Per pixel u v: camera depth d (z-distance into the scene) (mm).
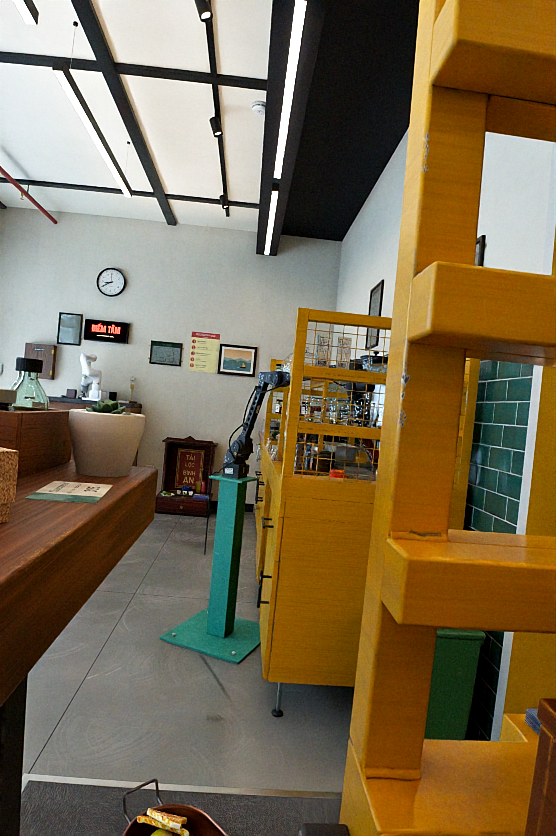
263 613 2087
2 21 2498
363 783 309
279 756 1629
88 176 4337
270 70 2386
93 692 1883
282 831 1325
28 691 1842
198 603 2841
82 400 4849
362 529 1814
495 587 275
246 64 2707
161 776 1487
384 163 3655
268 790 1471
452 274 269
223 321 5387
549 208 1505
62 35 2580
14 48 2707
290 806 1417
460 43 267
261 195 3861
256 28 2429
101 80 2952
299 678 1815
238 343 5401
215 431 5412
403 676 315
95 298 5307
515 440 1592
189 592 2993
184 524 4632
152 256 5328
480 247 1935
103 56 2687
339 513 1808
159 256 5332
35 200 4698
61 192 4743
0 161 4162
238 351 5383
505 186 1800
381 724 315
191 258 5351
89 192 4692
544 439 1481
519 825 281
